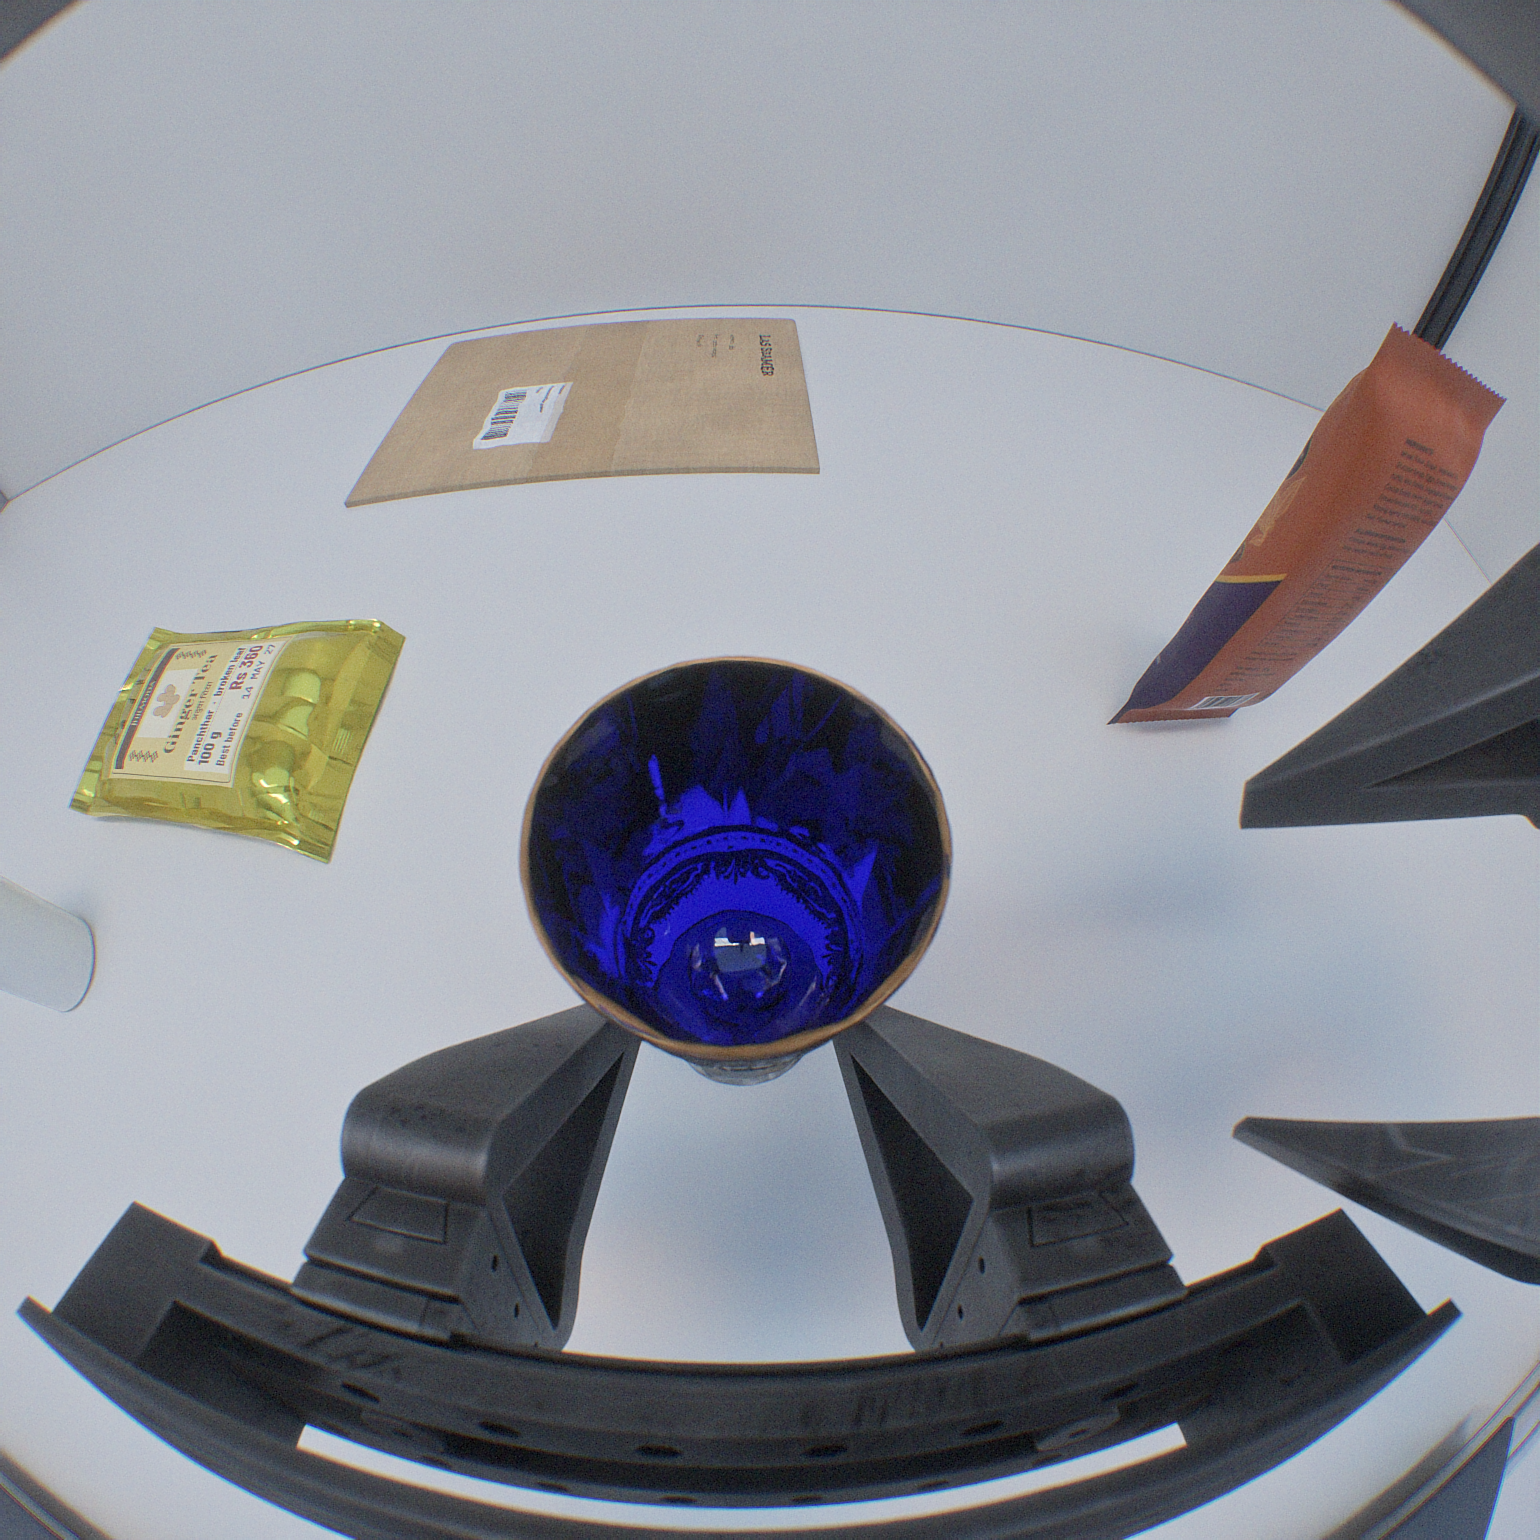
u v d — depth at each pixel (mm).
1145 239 381
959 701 262
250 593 281
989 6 222
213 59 144
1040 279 430
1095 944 214
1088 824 237
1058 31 231
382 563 291
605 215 369
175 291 300
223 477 341
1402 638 319
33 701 239
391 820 223
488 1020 191
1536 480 302
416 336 426
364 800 226
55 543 320
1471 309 304
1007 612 289
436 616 273
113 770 198
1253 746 261
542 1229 81
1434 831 243
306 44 173
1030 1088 74
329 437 357
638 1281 154
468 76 244
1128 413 410
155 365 350
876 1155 100
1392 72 150
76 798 194
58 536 324
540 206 352
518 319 435
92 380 326
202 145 203
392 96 239
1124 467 367
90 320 275
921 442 356
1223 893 224
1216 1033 196
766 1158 176
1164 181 329
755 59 269
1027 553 312
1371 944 212
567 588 283
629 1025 61
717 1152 177
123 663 256
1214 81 235
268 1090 168
